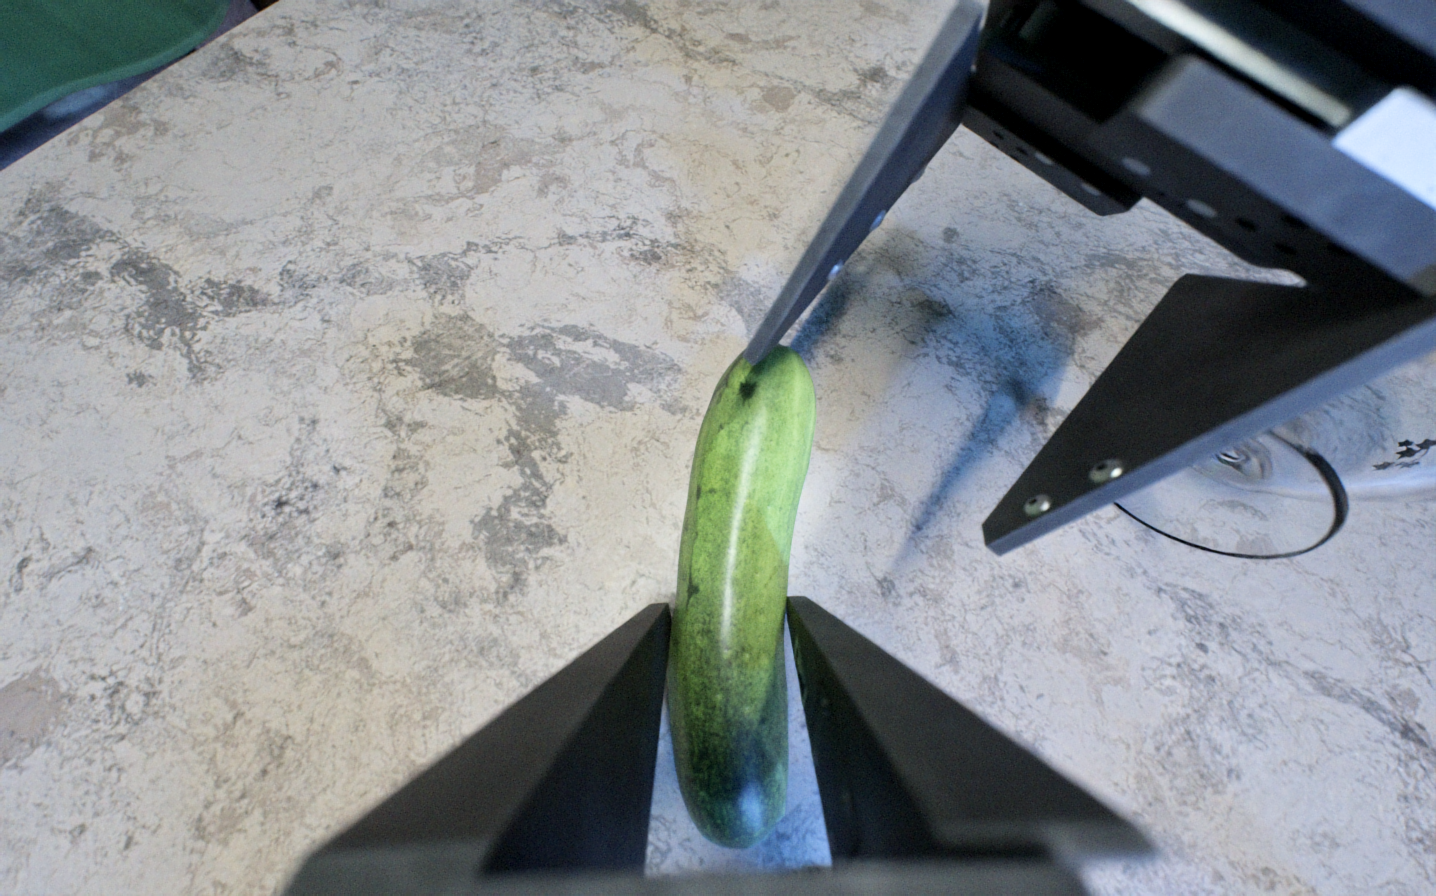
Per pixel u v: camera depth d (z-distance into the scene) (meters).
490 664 0.144
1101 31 0.078
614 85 0.250
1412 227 0.055
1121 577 0.157
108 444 0.170
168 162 0.223
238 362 0.183
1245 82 0.062
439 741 0.137
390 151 0.229
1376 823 0.133
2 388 0.178
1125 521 0.164
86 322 0.189
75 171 0.220
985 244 0.211
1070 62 0.088
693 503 0.131
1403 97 0.051
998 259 0.208
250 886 0.125
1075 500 0.085
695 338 0.191
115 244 0.204
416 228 0.211
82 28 0.226
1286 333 0.072
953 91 0.081
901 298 0.200
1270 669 0.147
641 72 0.255
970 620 0.151
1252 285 0.087
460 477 0.167
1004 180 0.227
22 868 0.125
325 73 0.250
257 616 0.149
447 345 0.188
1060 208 0.220
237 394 0.178
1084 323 0.196
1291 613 0.154
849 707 0.060
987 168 0.230
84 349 0.185
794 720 0.140
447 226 0.211
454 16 0.271
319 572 0.154
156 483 0.165
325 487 0.165
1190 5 0.058
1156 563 0.159
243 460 0.168
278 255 0.204
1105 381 0.106
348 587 0.153
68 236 0.206
